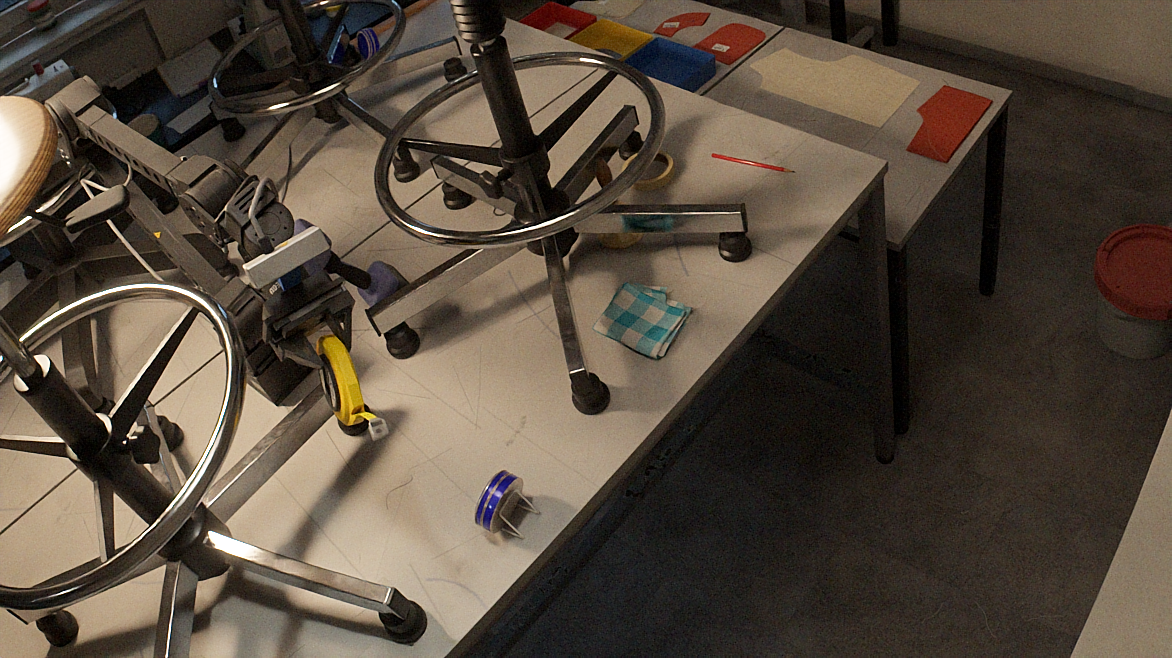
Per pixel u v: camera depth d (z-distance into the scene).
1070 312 2.429
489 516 0.864
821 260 2.651
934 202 1.827
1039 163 3.018
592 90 1.296
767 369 2.289
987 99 2.100
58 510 0.806
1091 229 2.721
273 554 0.741
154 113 2.051
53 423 0.583
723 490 1.958
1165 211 2.772
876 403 1.884
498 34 1.074
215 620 0.736
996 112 2.066
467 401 1.076
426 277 1.146
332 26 1.631
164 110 2.130
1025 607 1.672
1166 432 1.289
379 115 1.671
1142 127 3.167
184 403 1.012
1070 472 1.973
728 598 1.707
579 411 1.068
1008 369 2.265
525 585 0.890
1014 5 3.388
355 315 1.199
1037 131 3.175
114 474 0.634
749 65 2.276
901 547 1.820
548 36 1.932
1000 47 3.521
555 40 1.916
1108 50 3.265
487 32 1.057
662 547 1.815
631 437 1.041
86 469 0.611
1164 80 3.182
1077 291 2.497
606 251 1.341
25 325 0.999
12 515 0.775
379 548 0.866
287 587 0.797
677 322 1.193
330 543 0.861
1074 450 2.028
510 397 1.087
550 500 0.952
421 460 0.986
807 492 1.955
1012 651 1.582
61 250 1.056
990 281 2.461
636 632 1.623
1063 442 2.051
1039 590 1.706
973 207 2.838
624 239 1.347
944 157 1.918
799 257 1.328
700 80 2.181
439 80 1.783
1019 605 1.677
